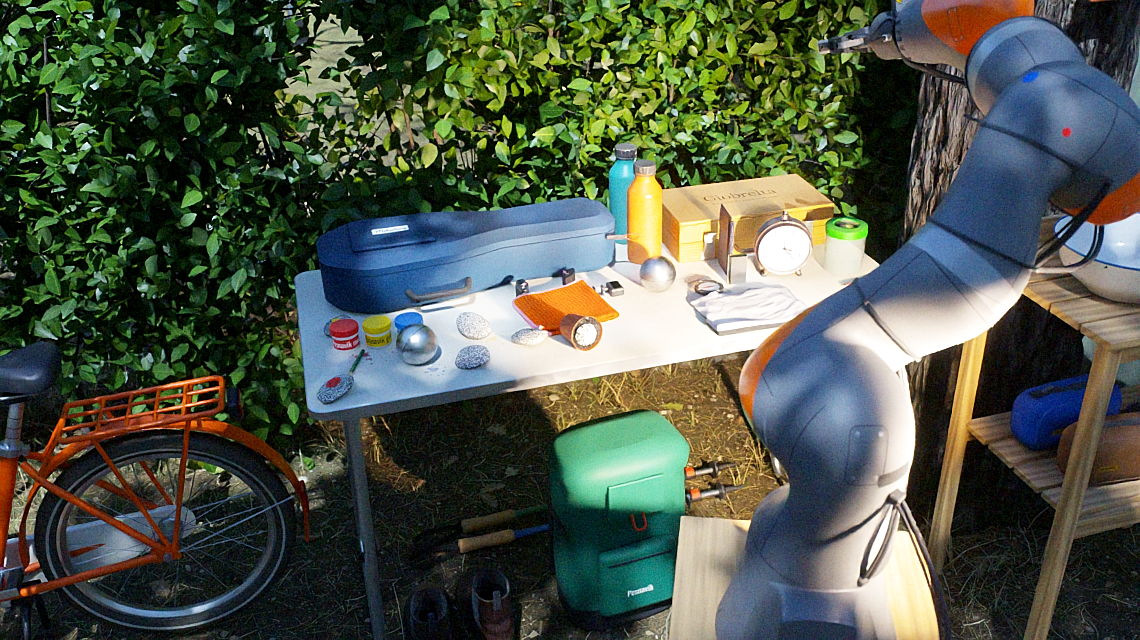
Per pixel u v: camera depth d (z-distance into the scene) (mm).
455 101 2282
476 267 2009
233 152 2311
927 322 1162
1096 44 1935
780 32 2719
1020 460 2009
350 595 2287
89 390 3151
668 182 2569
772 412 1181
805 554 1223
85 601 2092
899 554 1520
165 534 2060
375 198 2502
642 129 2856
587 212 2098
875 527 1192
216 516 2600
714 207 2170
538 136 2430
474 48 2310
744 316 1909
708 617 1421
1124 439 1874
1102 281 1727
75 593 2076
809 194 2219
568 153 2571
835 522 1172
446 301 2026
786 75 2677
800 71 2733
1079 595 2265
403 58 2256
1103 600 2249
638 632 2215
